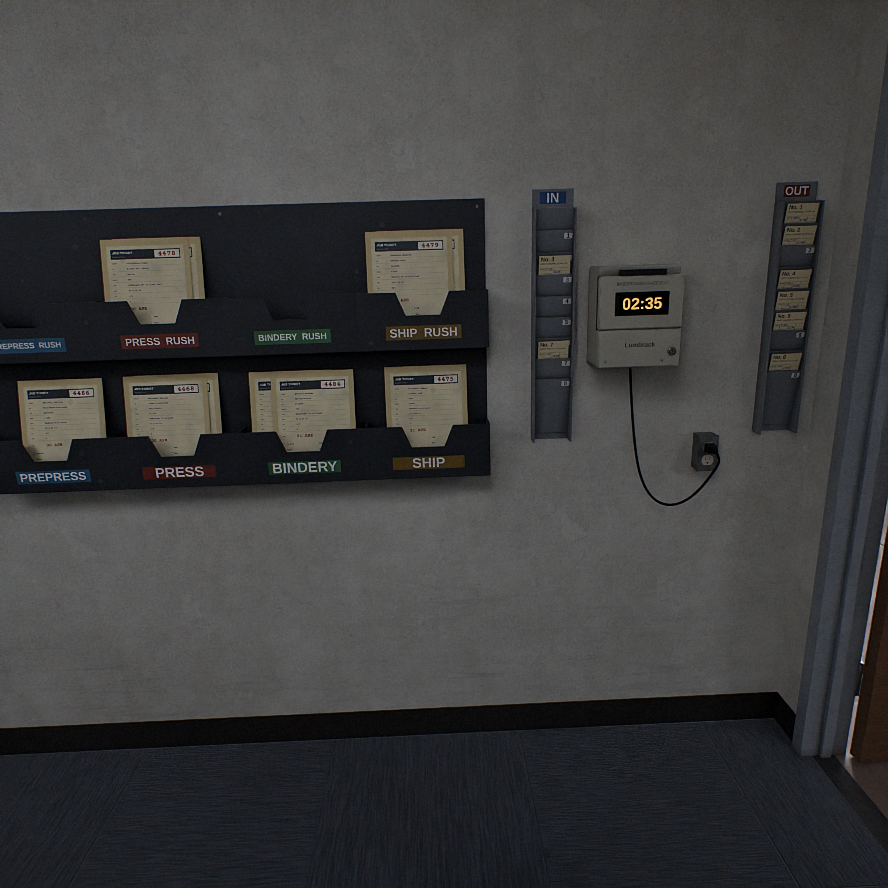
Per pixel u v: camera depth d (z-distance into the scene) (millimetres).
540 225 1716
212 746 2146
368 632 2061
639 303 1679
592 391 1873
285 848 1762
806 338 1806
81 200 1690
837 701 1959
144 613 2017
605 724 2182
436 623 2060
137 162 1670
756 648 2124
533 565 2016
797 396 1861
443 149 1685
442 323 1728
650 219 1750
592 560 2019
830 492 1819
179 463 1809
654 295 1675
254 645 2060
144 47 1600
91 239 1713
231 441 1797
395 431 1804
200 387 1817
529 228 1746
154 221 1706
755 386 1885
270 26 1597
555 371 1822
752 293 1812
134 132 1651
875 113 1600
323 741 2153
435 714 2149
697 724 2178
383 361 1825
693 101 1674
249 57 1614
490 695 2139
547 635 2085
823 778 1940
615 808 1857
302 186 1698
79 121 1640
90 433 1815
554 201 1725
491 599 2044
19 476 1803
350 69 1628
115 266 1717
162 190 1690
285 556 1981
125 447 1791
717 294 1810
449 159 1692
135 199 1694
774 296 1771
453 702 2142
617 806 1864
